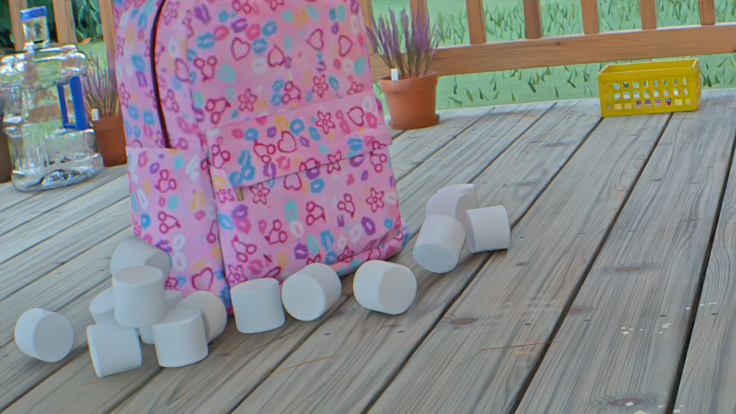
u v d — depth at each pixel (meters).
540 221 1.986
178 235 1.607
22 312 1.783
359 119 1.752
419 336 1.507
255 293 1.562
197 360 1.485
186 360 1.476
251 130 1.627
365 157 1.756
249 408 1.328
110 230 2.255
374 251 1.803
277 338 1.544
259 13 1.607
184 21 1.546
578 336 1.458
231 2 1.575
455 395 1.314
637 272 1.680
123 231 2.234
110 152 2.945
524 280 1.687
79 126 2.759
